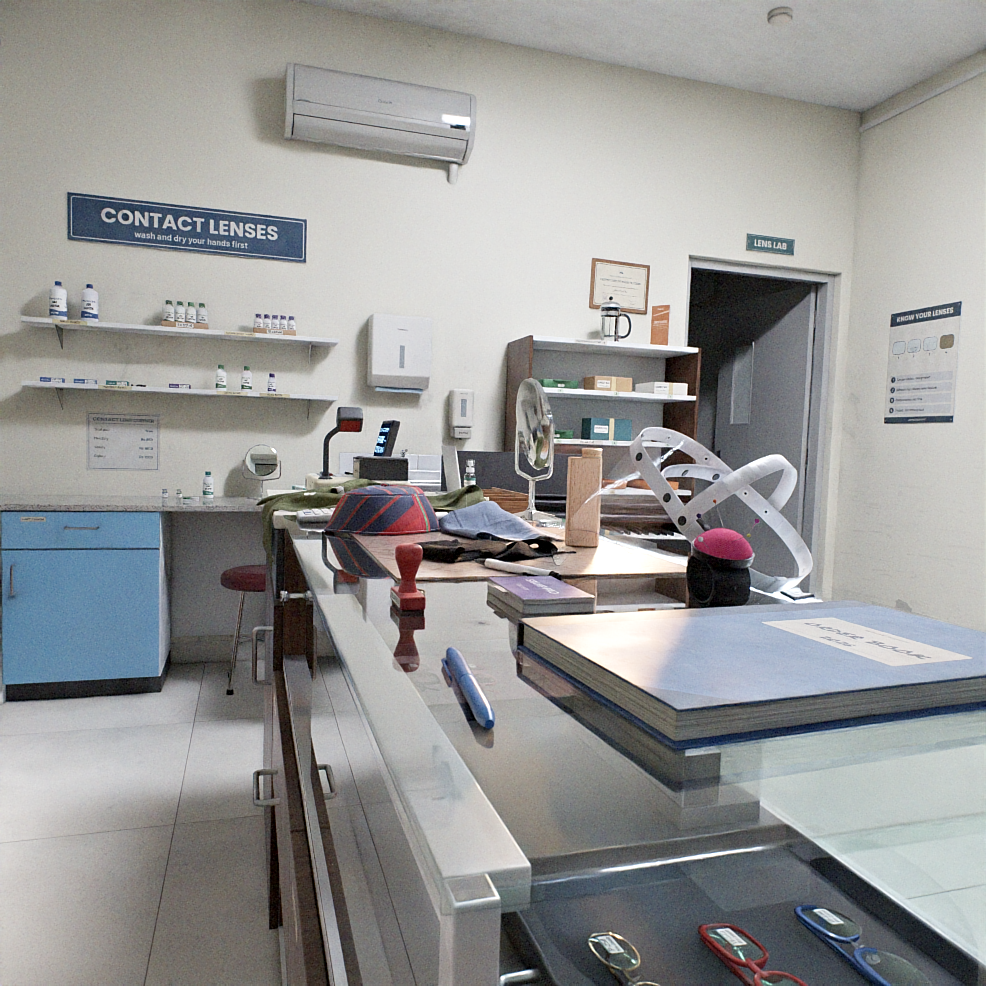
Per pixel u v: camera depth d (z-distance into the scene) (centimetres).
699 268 436.1
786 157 439.7
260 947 163.6
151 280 347.0
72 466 343.0
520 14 360.9
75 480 343.8
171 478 355.5
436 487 355.4
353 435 378.8
